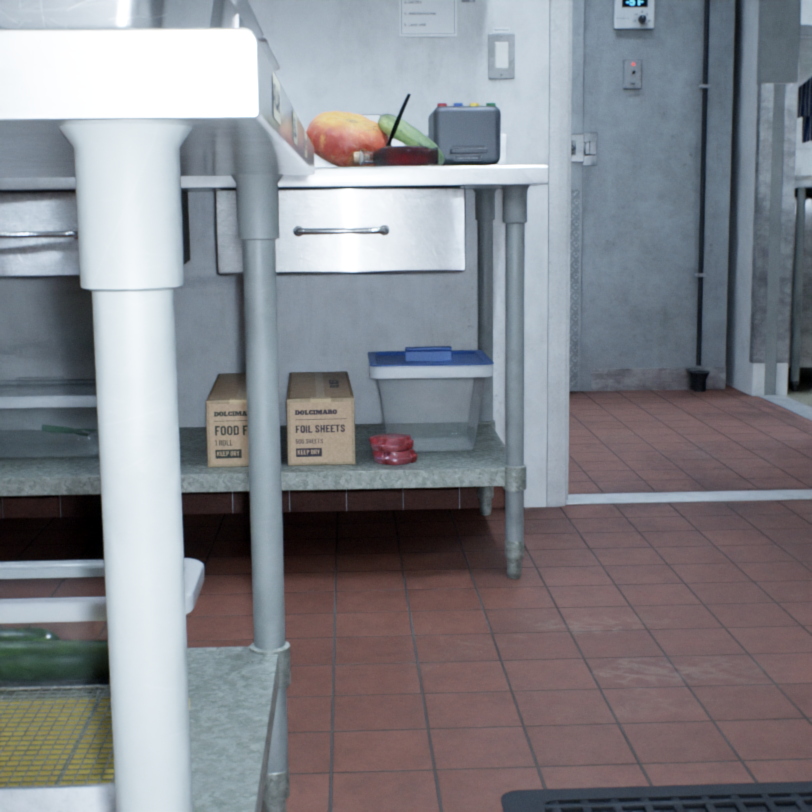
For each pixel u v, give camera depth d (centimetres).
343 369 349.8
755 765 192.4
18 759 134.1
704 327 575.6
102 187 62.8
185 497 352.5
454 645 246.2
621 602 271.6
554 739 202.6
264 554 166.8
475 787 186.2
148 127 62.1
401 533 330.7
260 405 163.9
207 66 58.7
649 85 558.7
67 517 351.7
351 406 289.6
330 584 286.8
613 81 557.7
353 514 351.6
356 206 273.9
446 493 355.5
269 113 66.8
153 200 63.3
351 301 347.2
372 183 269.4
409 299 347.8
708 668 232.7
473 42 338.5
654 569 295.8
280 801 172.6
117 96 58.7
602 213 566.0
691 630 253.4
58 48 58.3
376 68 338.4
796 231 559.8
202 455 304.2
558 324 350.6
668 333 575.2
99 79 58.6
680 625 256.5
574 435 467.7
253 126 64.8
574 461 420.6
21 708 144.1
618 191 564.9
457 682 227.2
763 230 547.0
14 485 281.4
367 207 274.0
